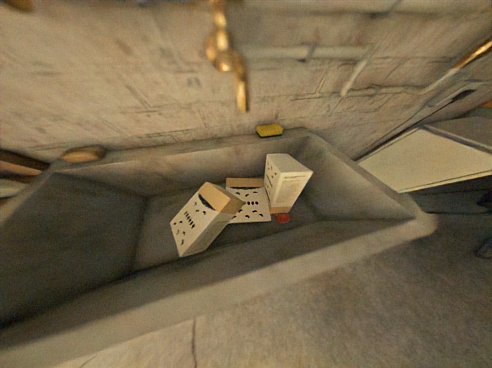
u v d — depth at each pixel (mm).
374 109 451
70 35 159
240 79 132
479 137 476
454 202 1107
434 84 314
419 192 1180
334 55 229
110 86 215
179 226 355
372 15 207
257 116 353
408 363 551
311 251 181
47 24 148
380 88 327
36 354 118
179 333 605
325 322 630
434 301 683
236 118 343
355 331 611
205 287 151
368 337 599
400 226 202
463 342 590
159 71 212
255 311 655
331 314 649
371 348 578
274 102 324
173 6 157
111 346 122
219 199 315
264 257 206
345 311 656
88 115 249
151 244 414
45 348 121
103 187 374
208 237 321
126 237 386
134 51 184
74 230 281
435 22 241
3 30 145
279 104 334
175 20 167
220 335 601
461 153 492
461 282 738
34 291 209
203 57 208
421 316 646
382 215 264
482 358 560
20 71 177
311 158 421
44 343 123
